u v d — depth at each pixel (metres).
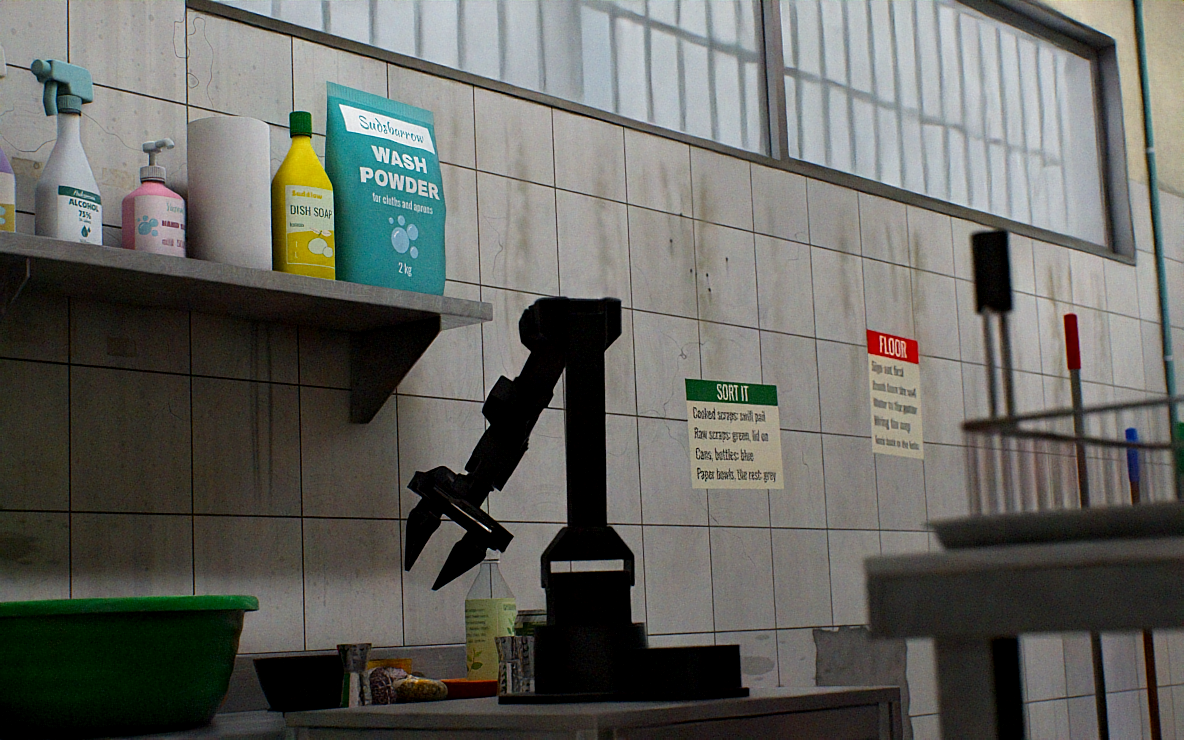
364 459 2.887
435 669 2.905
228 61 2.780
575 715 1.730
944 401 4.256
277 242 2.665
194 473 2.639
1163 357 5.195
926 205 4.296
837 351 3.942
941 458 4.214
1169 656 4.992
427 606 2.950
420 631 2.932
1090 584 1.006
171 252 2.510
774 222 3.823
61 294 2.497
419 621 2.933
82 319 2.530
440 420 3.023
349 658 2.267
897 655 3.972
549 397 2.274
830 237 3.977
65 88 2.433
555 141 3.328
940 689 1.085
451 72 3.139
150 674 2.036
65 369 2.499
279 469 2.757
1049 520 1.071
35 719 2.014
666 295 3.518
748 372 3.689
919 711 4.012
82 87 2.454
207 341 2.685
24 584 2.413
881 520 3.991
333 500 2.829
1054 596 1.019
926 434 4.177
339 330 2.881
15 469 2.424
